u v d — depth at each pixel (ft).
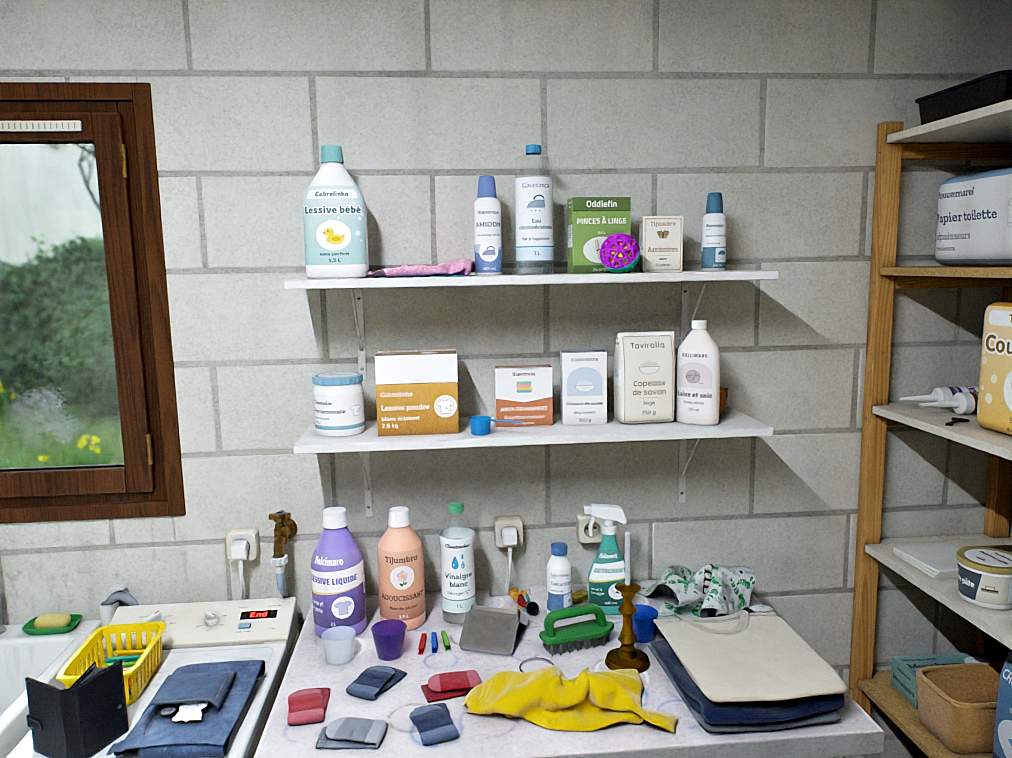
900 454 6.286
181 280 5.582
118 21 5.295
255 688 4.852
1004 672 5.157
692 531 6.222
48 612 5.847
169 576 5.891
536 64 5.584
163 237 5.526
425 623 5.548
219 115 5.441
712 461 6.152
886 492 6.323
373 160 5.581
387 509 5.968
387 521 5.982
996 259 5.166
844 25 5.742
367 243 5.280
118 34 5.307
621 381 5.453
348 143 5.548
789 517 6.285
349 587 5.291
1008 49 5.880
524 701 4.275
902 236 6.021
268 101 5.458
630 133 5.716
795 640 4.738
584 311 5.880
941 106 5.266
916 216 6.007
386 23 5.453
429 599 5.945
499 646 5.085
